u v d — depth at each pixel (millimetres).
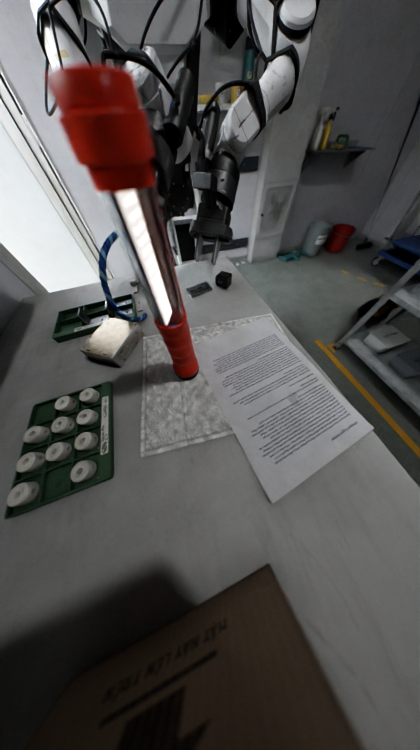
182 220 654
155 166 298
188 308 429
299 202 1853
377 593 164
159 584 173
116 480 226
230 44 434
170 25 350
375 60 1207
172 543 190
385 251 1870
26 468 219
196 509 206
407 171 1848
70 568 181
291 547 185
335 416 262
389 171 1889
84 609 164
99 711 107
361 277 1888
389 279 1851
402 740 122
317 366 318
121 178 89
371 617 156
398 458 890
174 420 265
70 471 231
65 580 176
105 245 265
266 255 2125
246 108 317
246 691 88
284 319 1531
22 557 186
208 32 937
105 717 103
